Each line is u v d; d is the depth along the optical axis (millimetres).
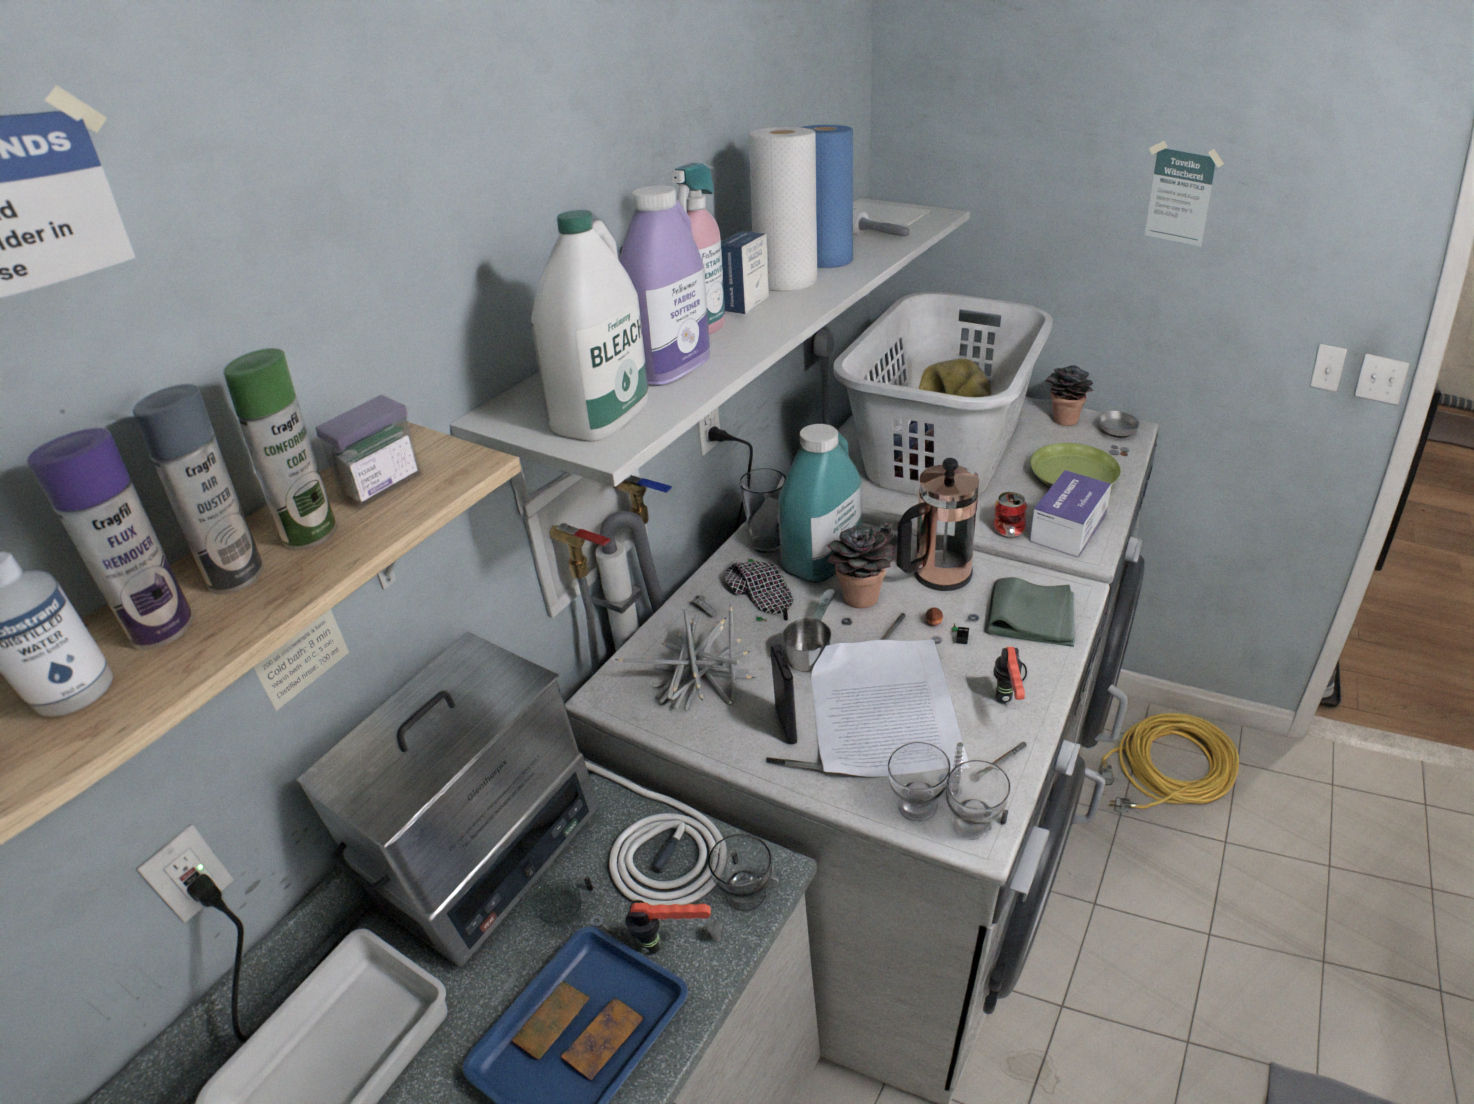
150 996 768
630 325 1074
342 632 985
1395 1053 1540
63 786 507
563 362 1016
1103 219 2031
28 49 553
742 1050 1098
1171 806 2240
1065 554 1671
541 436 1080
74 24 574
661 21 1325
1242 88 1755
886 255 1755
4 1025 661
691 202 1282
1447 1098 1454
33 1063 687
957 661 1411
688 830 1182
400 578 1070
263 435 717
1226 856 2075
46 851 661
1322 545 2148
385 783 883
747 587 1553
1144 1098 1515
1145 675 2575
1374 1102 1450
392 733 952
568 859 1130
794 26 1712
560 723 1084
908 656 1421
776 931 1061
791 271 1542
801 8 1719
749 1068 1145
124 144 628
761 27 1601
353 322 928
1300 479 2099
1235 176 1851
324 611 726
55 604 541
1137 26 1791
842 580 1497
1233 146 1823
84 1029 717
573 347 1002
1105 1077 1566
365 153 886
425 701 1006
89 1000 716
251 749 863
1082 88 1909
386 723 965
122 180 633
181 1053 782
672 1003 941
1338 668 2658
